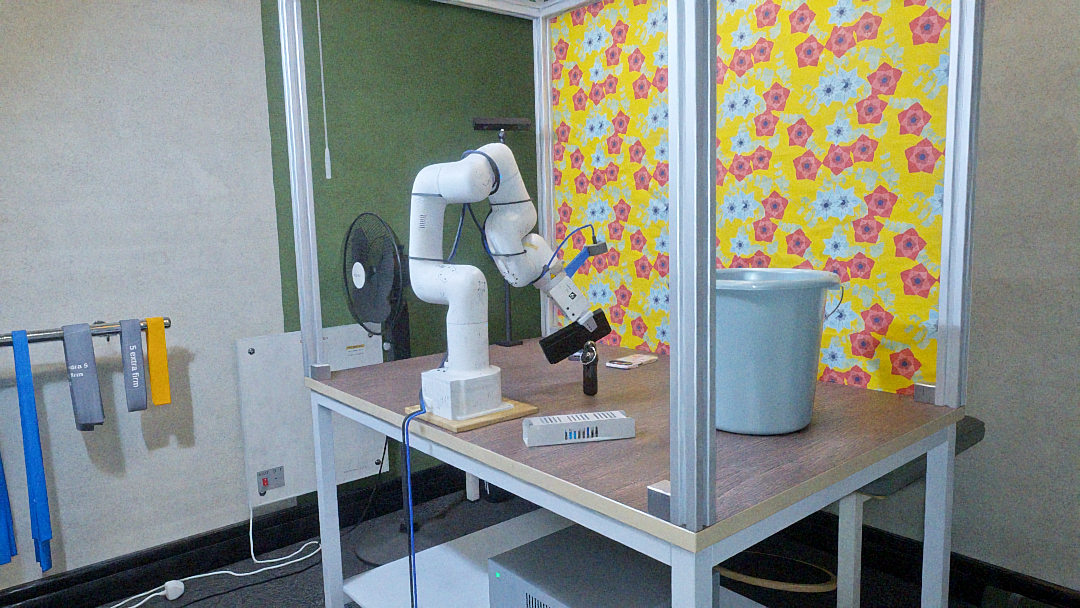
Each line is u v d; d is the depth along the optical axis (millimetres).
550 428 1200
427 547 2519
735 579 2100
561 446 1196
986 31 1960
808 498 1043
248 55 2429
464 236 3053
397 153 2818
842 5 1480
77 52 2117
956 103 1300
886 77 1427
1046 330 1923
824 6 1510
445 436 1292
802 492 1011
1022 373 1977
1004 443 2029
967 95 1283
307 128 1721
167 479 2368
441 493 3045
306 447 2619
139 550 2326
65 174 2122
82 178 2150
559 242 2242
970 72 1276
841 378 1564
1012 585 2024
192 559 2410
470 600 1785
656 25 1860
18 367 1948
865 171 1478
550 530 2169
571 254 2204
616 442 1209
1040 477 1969
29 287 2087
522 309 3290
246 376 2460
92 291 2189
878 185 1460
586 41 2062
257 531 2552
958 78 1297
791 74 1583
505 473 1174
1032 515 1993
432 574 1921
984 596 1991
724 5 1697
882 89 1435
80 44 2121
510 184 1421
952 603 2126
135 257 2257
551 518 2255
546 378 1700
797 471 1052
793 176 1604
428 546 2525
